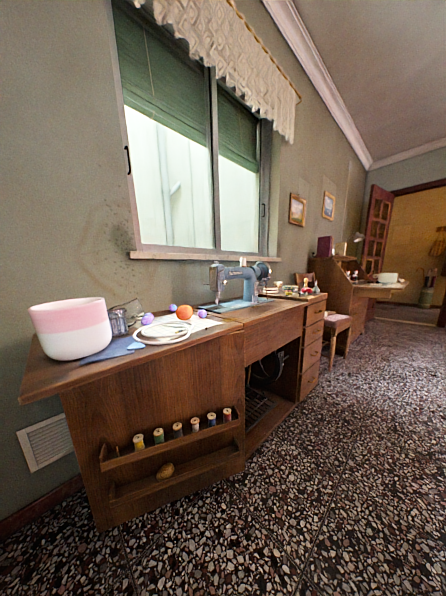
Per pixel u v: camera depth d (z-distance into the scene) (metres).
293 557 0.620
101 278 0.773
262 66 1.134
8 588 0.573
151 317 0.704
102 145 0.708
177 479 0.627
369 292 1.751
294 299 1.102
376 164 3.001
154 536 0.677
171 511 0.746
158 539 0.669
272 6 1.144
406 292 4.337
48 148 0.615
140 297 0.894
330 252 1.954
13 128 0.560
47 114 0.602
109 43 0.747
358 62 1.526
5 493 0.674
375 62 1.529
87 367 0.386
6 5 0.519
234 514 0.732
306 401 1.339
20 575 0.597
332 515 0.722
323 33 1.330
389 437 1.042
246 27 1.006
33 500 0.733
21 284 0.621
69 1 0.596
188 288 1.072
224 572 0.593
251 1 1.060
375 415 1.198
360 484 0.822
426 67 1.578
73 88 0.632
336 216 2.486
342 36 1.350
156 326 0.658
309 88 1.590
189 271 1.058
